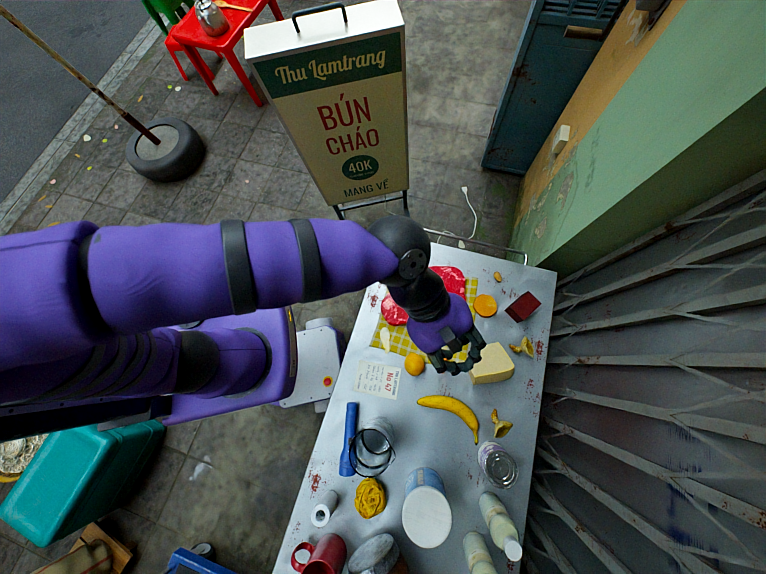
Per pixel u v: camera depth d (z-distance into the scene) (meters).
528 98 1.323
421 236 0.269
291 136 1.033
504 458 0.641
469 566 0.580
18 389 0.208
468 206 1.786
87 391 0.281
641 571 0.526
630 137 0.682
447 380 0.771
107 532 1.315
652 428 0.580
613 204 0.680
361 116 1.013
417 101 2.092
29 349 0.156
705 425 0.459
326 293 0.238
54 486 1.157
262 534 1.315
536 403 0.739
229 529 1.328
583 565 0.667
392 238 0.258
